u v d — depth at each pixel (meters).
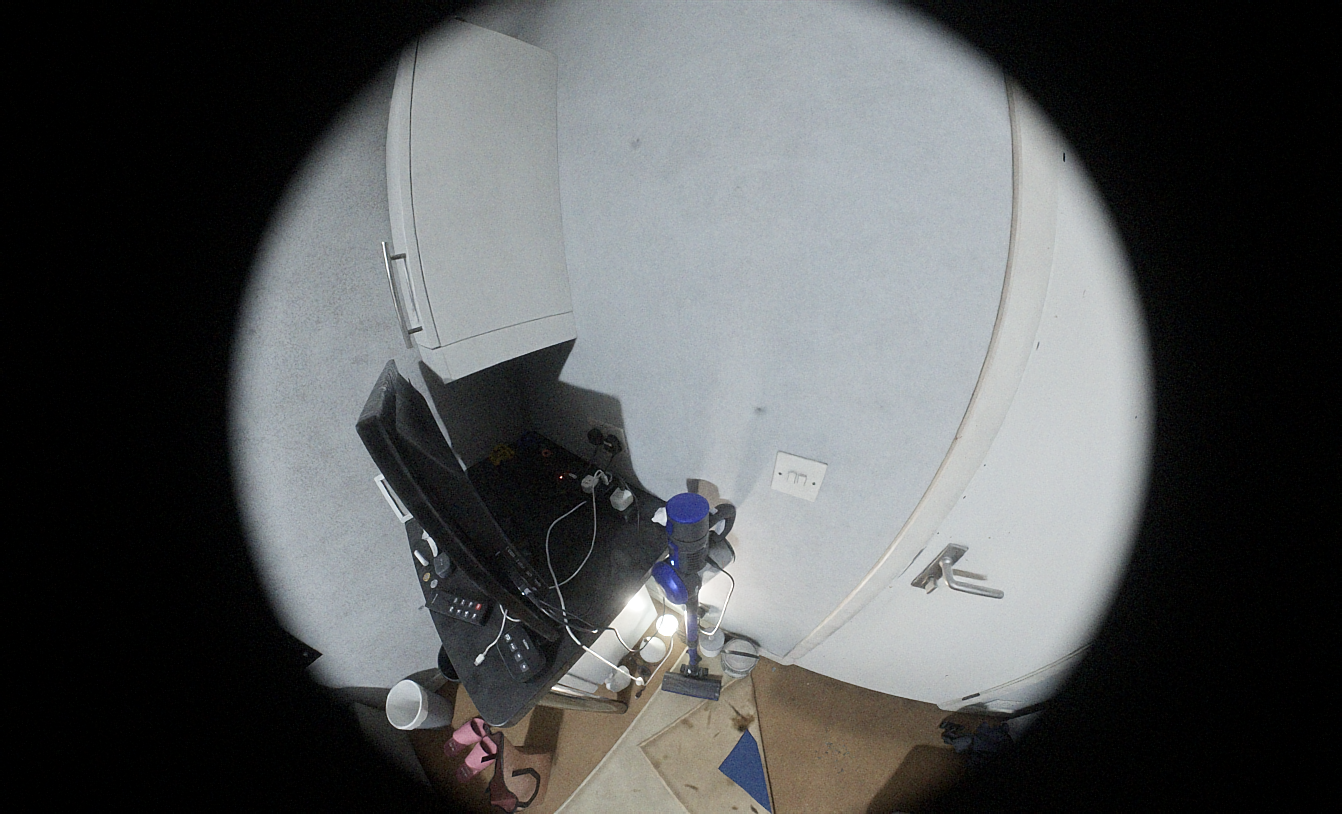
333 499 0.353
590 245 0.434
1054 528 0.171
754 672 0.816
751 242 0.296
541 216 0.402
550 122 0.318
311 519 0.283
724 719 0.637
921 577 0.343
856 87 0.135
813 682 0.731
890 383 0.278
